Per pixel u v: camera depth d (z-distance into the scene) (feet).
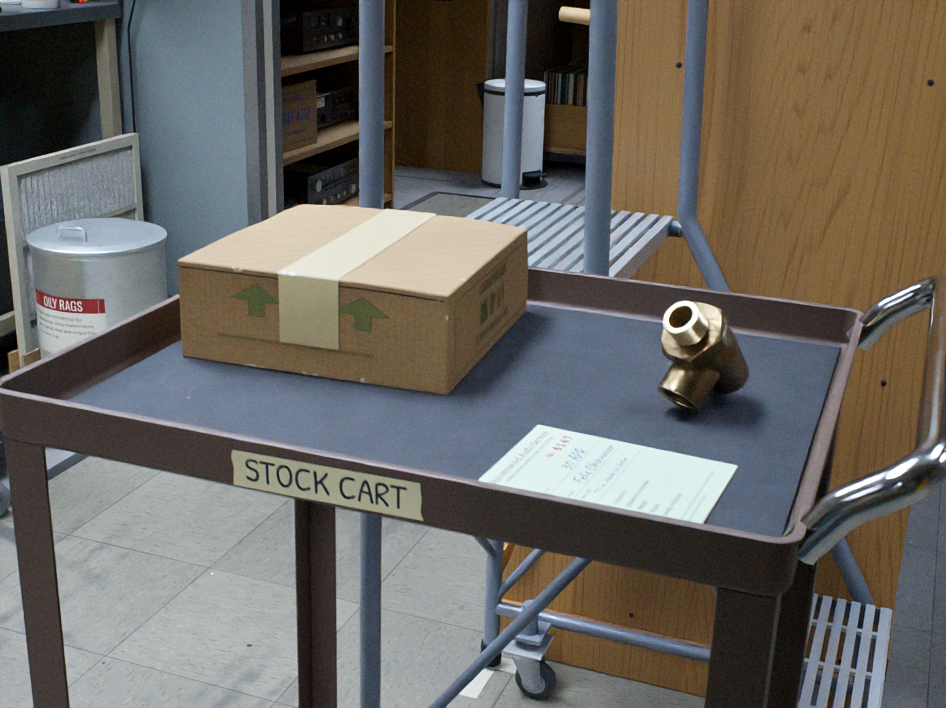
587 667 6.489
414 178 17.846
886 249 5.310
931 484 2.115
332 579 4.345
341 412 2.898
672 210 5.595
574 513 2.283
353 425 2.829
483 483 2.332
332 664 4.467
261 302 3.086
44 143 11.255
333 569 4.330
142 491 8.297
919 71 5.043
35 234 9.205
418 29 17.918
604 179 3.895
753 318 3.519
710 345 2.831
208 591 7.129
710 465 2.657
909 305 3.229
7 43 11.059
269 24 10.323
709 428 2.866
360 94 4.105
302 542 4.272
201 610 6.938
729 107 5.362
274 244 3.290
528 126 17.127
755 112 5.329
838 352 3.384
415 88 18.220
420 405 2.951
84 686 6.247
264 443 2.480
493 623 6.370
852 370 5.526
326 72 15.207
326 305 3.029
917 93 5.072
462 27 17.670
